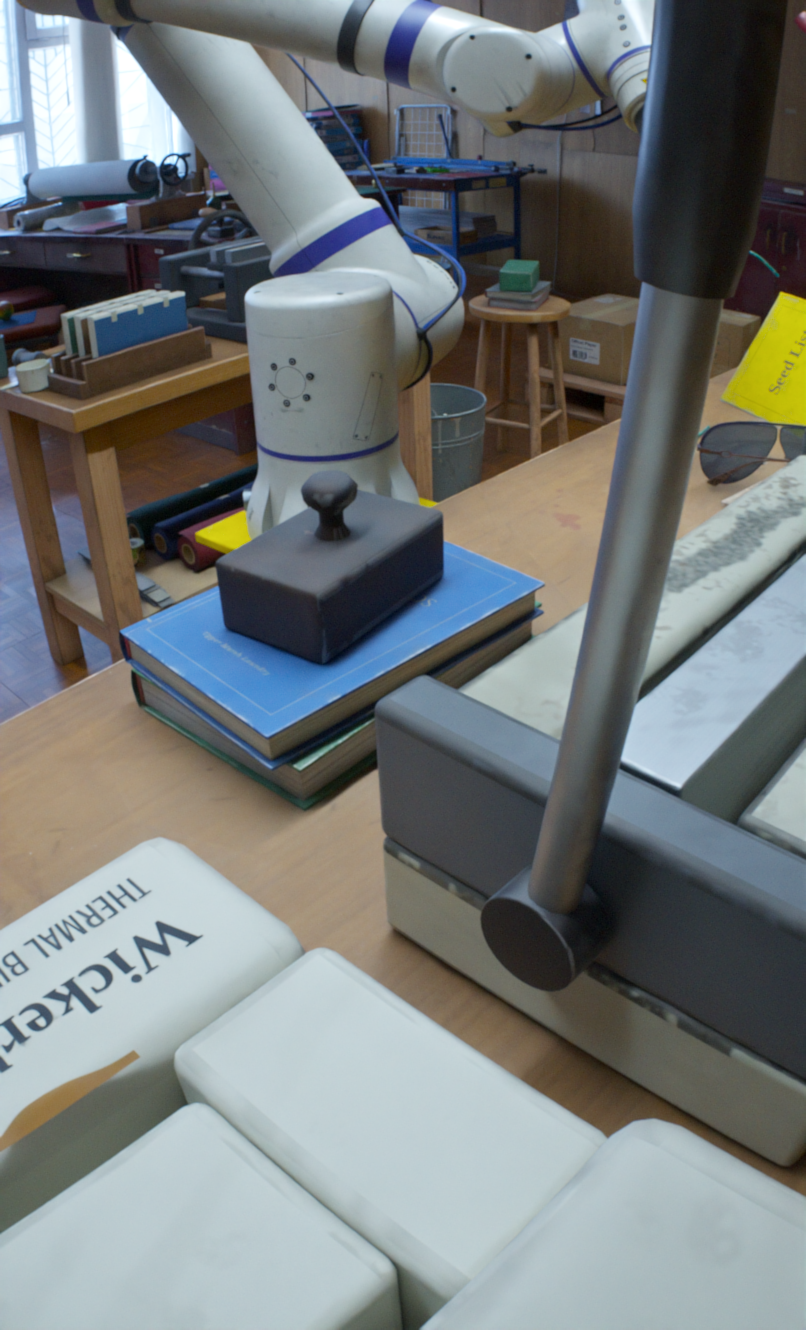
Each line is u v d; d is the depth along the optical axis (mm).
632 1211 159
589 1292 145
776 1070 295
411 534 560
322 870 470
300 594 509
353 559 532
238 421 3330
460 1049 223
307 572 521
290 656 537
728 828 298
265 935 256
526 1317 142
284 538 557
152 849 284
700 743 338
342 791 518
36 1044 223
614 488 221
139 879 273
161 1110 233
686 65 154
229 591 543
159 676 558
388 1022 230
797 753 328
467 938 388
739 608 463
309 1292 169
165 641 555
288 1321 163
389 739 366
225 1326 162
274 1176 194
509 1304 145
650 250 182
